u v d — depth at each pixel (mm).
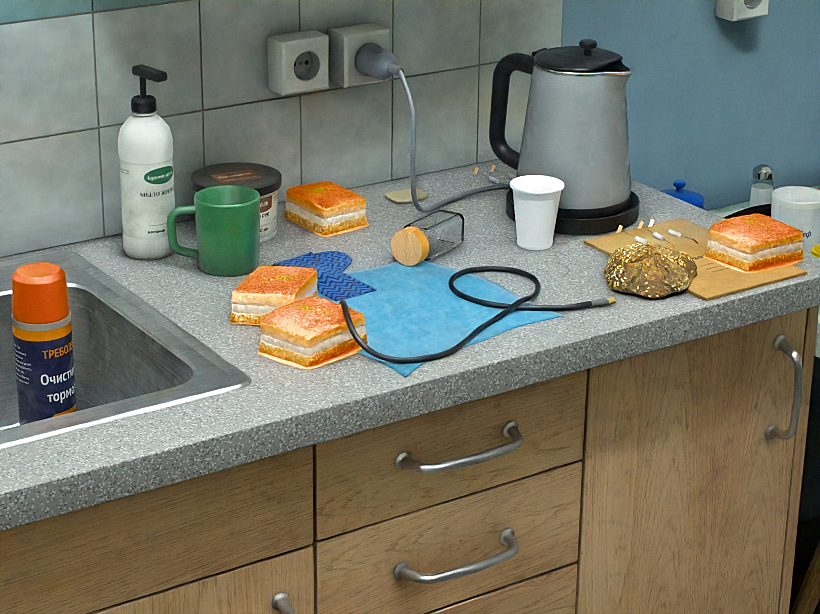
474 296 2297
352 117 2635
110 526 1948
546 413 2244
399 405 2060
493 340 2176
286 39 2502
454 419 2165
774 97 3093
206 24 2460
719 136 3052
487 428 2198
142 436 1935
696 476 2429
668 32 2918
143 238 2388
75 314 2328
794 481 2542
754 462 2484
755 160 3116
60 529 1915
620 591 2419
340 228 2504
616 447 2329
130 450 1905
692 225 2534
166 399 2009
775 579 2587
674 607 2488
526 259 2420
